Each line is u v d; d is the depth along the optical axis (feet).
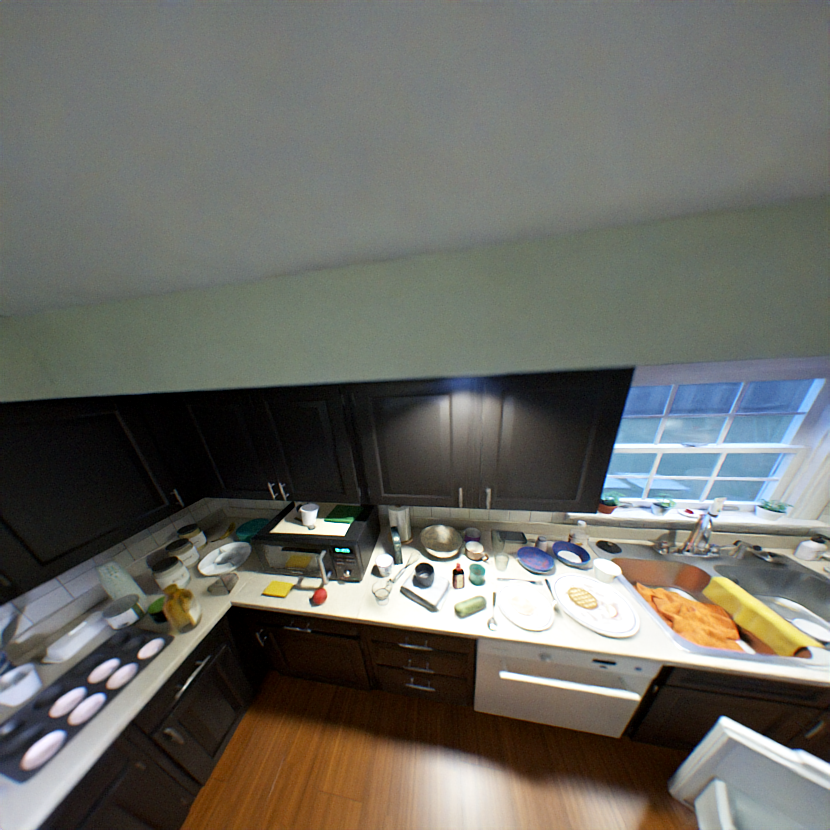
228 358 2.080
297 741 3.684
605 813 2.948
